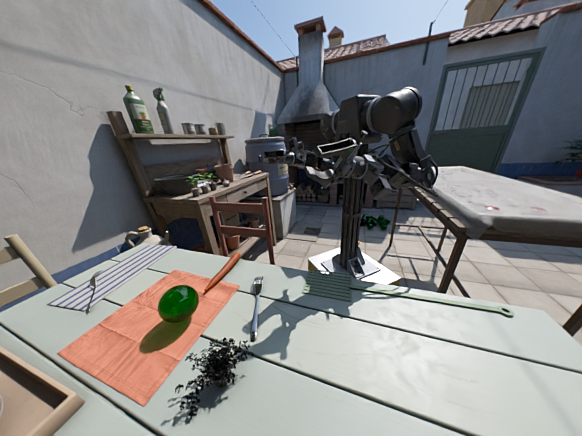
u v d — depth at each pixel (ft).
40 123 2.555
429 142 9.258
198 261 2.082
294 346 1.132
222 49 5.710
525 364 0.957
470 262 5.256
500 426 0.764
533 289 4.228
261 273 1.806
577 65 6.802
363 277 2.845
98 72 3.077
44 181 2.628
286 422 0.824
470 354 1.020
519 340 1.067
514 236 1.975
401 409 0.841
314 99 8.924
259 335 1.214
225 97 6.002
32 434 0.778
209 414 0.867
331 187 10.101
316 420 0.823
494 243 6.035
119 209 3.508
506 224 2.019
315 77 8.928
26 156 2.467
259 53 7.722
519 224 1.980
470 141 8.742
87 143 3.020
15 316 1.516
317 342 1.144
